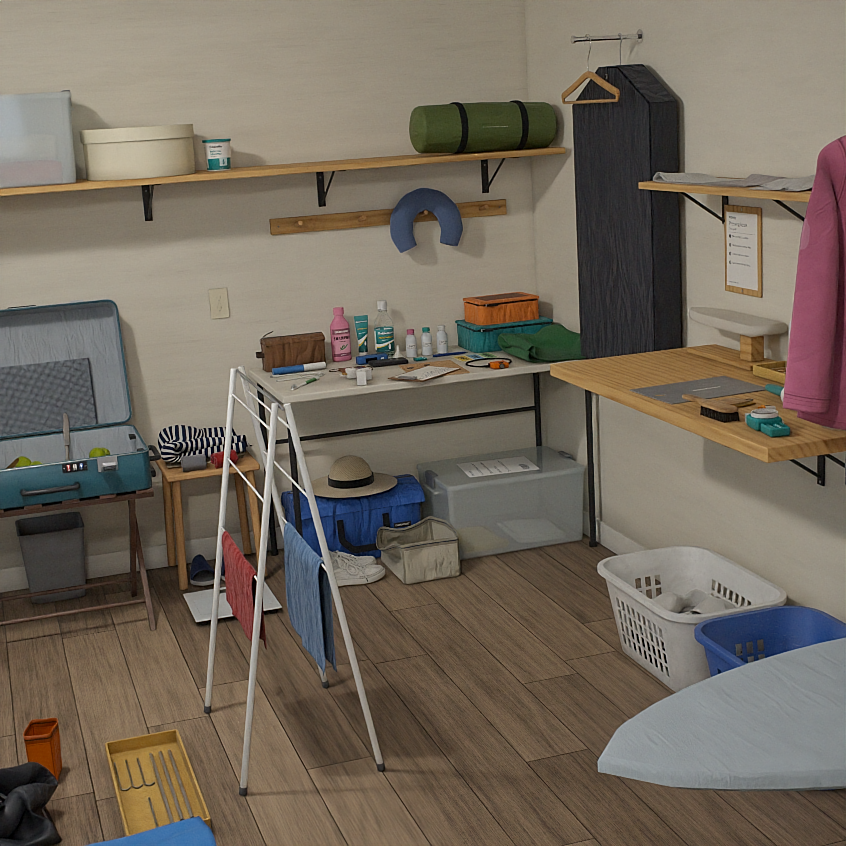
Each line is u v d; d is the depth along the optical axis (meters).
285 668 4.295
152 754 3.738
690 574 4.362
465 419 5.629
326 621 3.648
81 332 5.030
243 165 5.145
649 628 4.063
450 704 3.964
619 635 4.251
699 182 3.872
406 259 5.416
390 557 5.180
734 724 1.759
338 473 5.251
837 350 2.850
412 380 4.827
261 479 5.408
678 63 4.288
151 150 4.645
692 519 4.582
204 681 4.234
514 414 5.693
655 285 4.376
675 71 4.312
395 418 5.533
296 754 3.714
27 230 4.950
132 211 5.052
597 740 3.687
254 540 5.092
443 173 5.394
